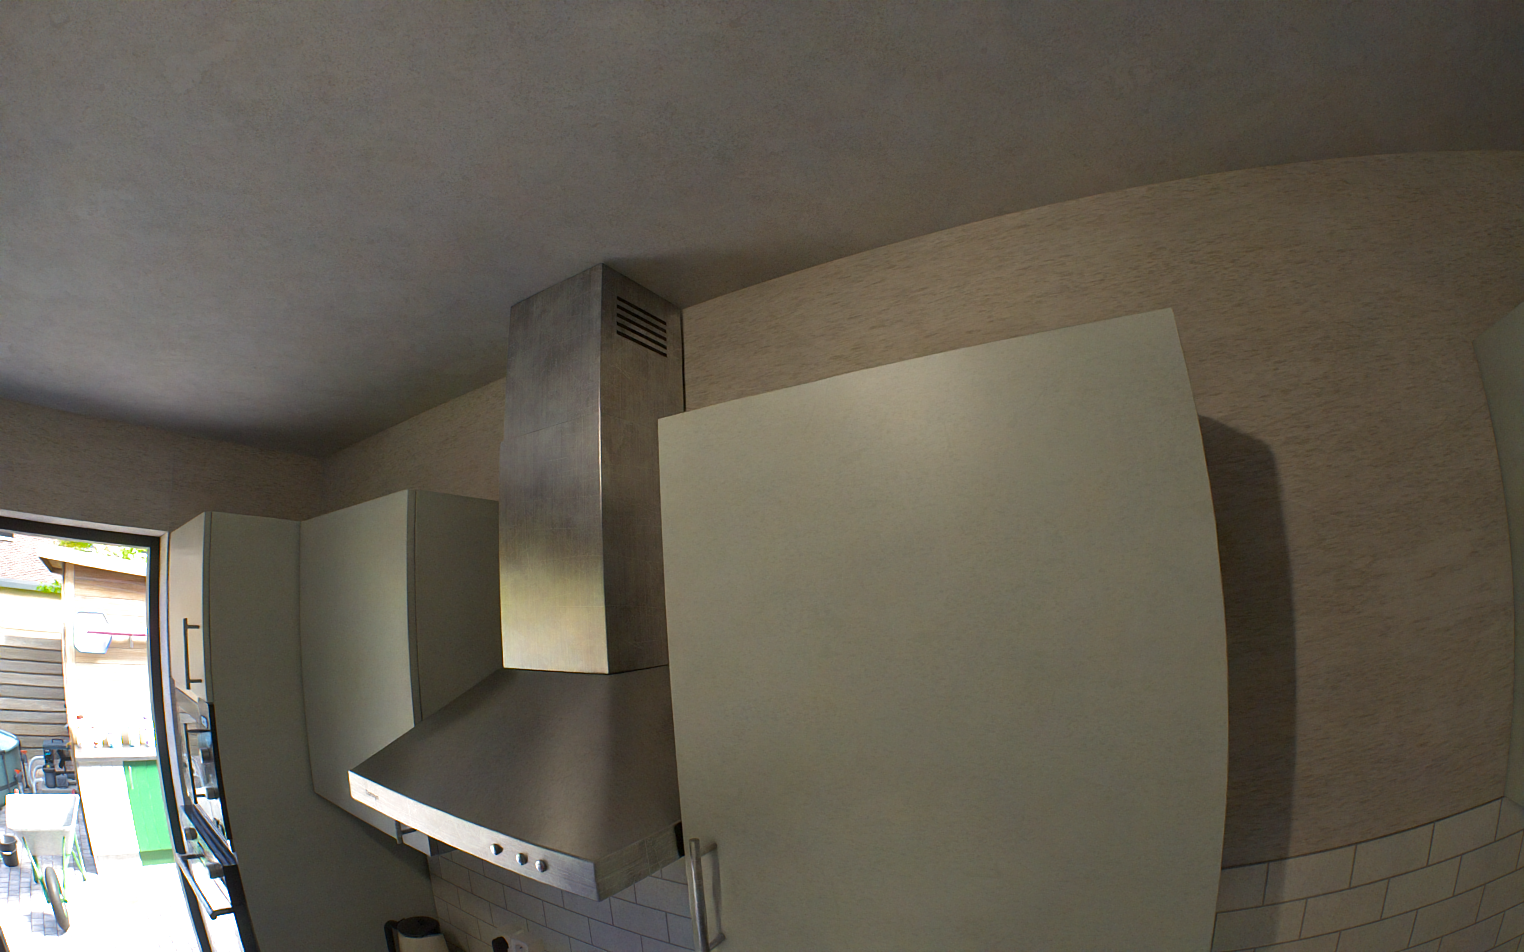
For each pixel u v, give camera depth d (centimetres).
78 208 49.8
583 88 61.6
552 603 95.3
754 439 70.7
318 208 71.9
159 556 151.8
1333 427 63.9
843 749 61.0
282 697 121.2
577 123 67.4
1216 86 56.6
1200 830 42.7
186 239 67.8
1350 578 60.6
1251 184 71.4
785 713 64.7
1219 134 65.6
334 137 59.5
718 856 66.2
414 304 105.4
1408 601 54.9
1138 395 51.3
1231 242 73.2
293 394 137.6
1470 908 35.7
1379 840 49.9
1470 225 49.4
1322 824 56.4
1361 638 58.4
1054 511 54.2
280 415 150.8
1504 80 30.1
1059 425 54.8
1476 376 50.1
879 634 60.9
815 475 66.5
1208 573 46.3
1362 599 59.1
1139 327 51.7
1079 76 60.0
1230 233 73.3
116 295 73.6
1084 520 52.7
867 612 61.9
